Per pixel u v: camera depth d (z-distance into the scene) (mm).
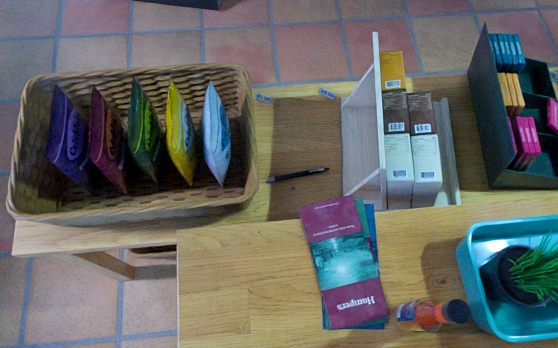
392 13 1832
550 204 741
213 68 824
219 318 653
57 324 1317
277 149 909
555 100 927
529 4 1875
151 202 848
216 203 716
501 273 608
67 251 820
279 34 1772
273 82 1681
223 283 673
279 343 642
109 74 809
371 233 710
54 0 1804
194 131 770
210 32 1764
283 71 1702
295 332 648
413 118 742
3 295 1344
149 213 749
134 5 1807
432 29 1805
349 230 707
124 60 1699
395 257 697
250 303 663
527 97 917
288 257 692
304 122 936
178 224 839
